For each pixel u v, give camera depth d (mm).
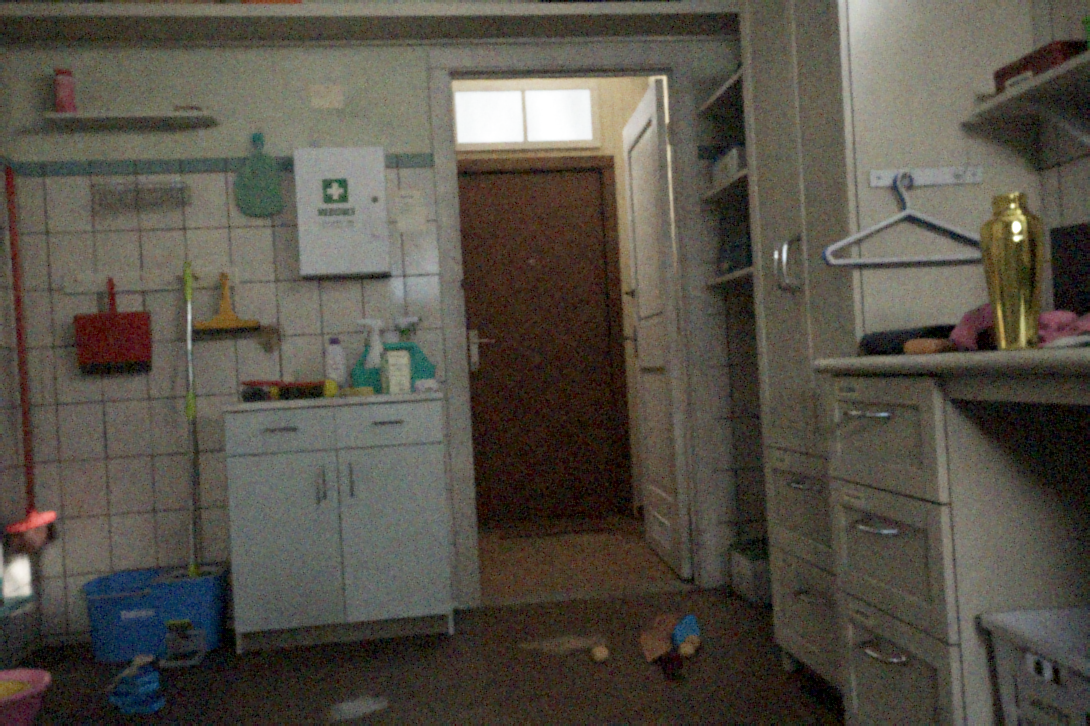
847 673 2125
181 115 3526
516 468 5755
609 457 5828
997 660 1652
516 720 2538
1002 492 1711
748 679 2760
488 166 5714
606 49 3854
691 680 2776
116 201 3629
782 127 2549
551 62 3826
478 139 5713
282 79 3710
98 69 3628
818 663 2511
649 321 4513
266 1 3517
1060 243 1859
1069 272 1846
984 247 1515
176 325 3650
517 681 2853
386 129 3757
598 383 5824
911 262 2170
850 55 2188
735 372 3919
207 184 3670
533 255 5782
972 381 1618
